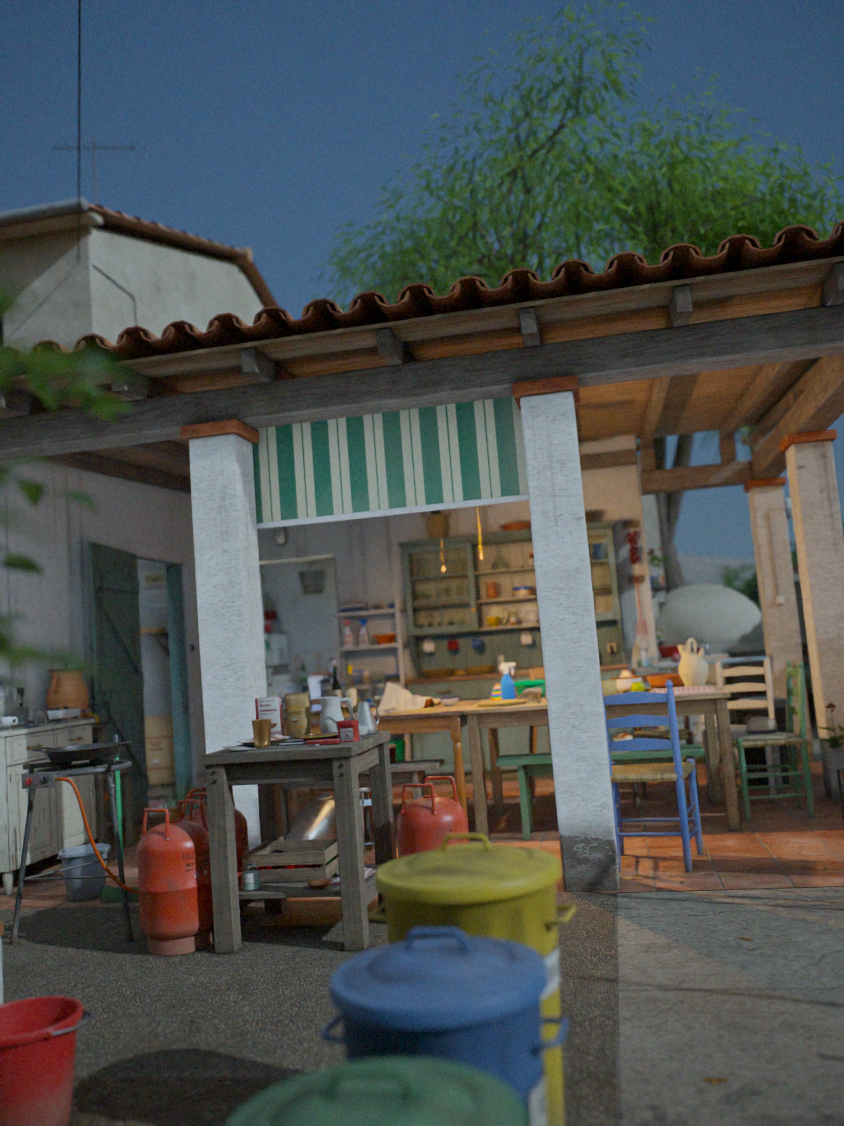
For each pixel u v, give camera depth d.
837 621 5.935
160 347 4.580
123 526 7.423
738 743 5.449
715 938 3.402
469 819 6.185
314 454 4.890
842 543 5.967
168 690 8.933
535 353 4.438
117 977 3.483
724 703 5.267
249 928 4.002
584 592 4.282
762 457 7.318
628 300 4.268
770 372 5.632
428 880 2.004
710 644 10.583
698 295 4.286
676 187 9.669
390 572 8.608
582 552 4.298
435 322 4.344
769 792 6.326
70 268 9.739
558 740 4.251
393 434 4.816
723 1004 2.794
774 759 6.315
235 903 3.723
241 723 4.547
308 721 4.219
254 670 4.645
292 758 3.675
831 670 5.918
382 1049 1.549
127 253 10.537
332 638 12.723
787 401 6.708
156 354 4.820
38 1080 2.261
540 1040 1.638
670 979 3.031
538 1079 1.614
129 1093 2.505
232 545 4.629
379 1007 1.540
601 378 4.444
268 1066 2.607
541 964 1.684
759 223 9.346
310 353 4.681
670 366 4.334
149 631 8.699
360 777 5.715
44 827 5.296
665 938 3.445
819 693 5.963
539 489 4.361
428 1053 1.521
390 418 4.827
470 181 10.940
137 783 7.062
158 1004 3.164
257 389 4.697
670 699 4.420
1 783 5.045
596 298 4.196
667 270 4.153
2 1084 2.234
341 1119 1.213
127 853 5.925
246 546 4.690
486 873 2.005
